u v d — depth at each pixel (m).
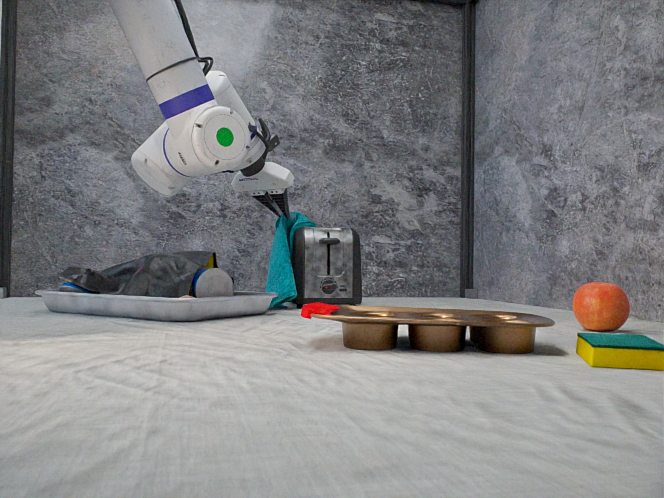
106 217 1.697
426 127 1.912
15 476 0.300
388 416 0.426
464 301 1.727
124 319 1.083
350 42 1.862
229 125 0.995
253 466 0.319
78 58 1.688
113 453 0.337
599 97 1.345
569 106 1.448
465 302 1.683
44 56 1.669
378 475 0.308
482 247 1.853
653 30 1.193
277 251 1.360
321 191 1.834
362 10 1.872
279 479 0.300
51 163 1.668
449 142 1.928
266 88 1.803
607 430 0.398
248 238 1.783
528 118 1.619
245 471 0.311
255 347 0.756
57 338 0.815
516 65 1.682
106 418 0.411
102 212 1.695
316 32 1.839
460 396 0.493
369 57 1.875
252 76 1.794
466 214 1.905
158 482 0.294
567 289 1.443
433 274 1.909
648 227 1.197
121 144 1.709
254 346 0.765
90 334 0.863
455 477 0.307
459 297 1.926
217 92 1.133
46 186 1.664
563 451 0.352
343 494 0.282
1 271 1.615
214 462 0.324
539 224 1.561
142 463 0.321
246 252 1.781
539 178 1.564
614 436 0.384
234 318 1.130
